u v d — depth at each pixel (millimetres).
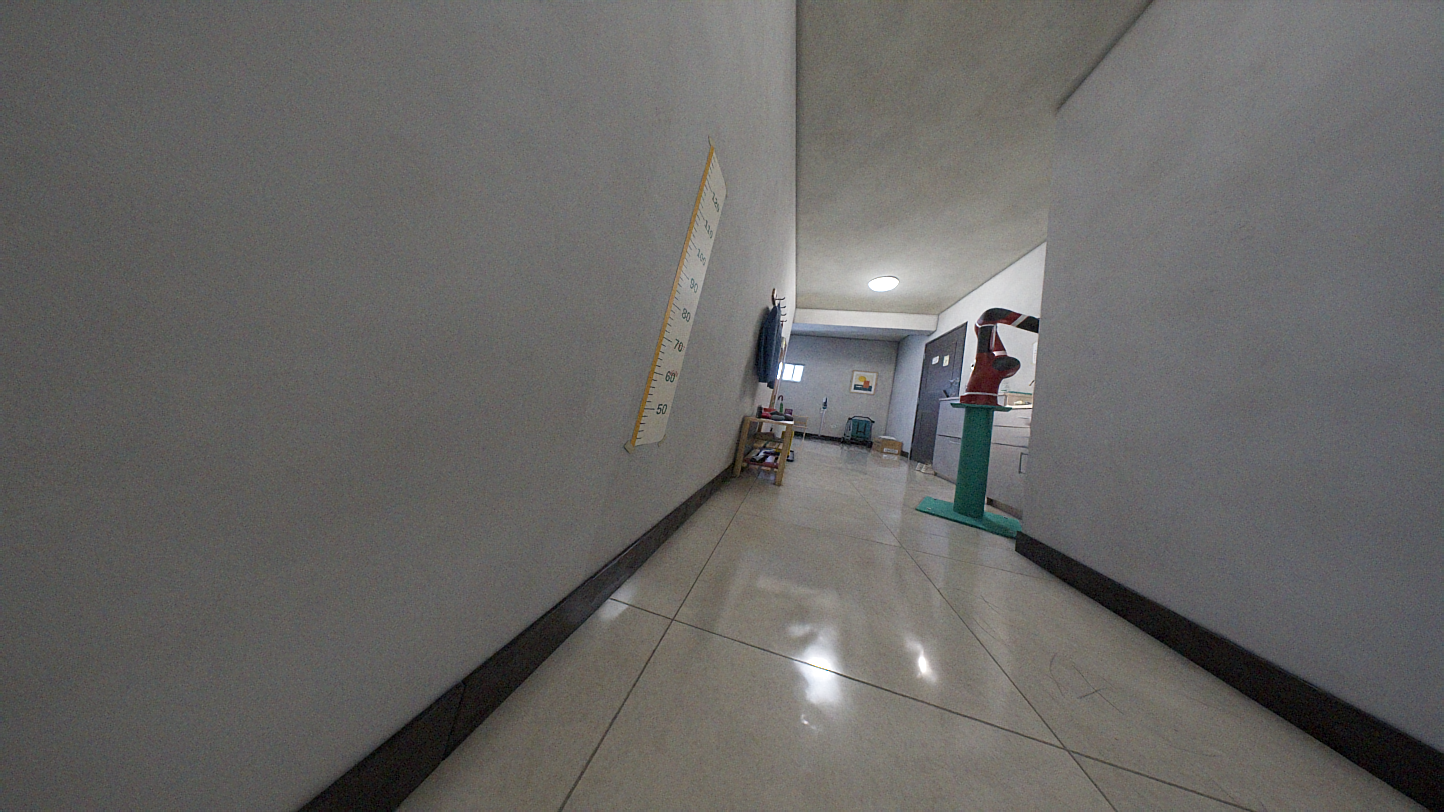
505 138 252
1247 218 649
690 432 859
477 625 314
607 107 349
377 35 176
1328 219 542
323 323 177
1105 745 402
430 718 275
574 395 386
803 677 445
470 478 278
